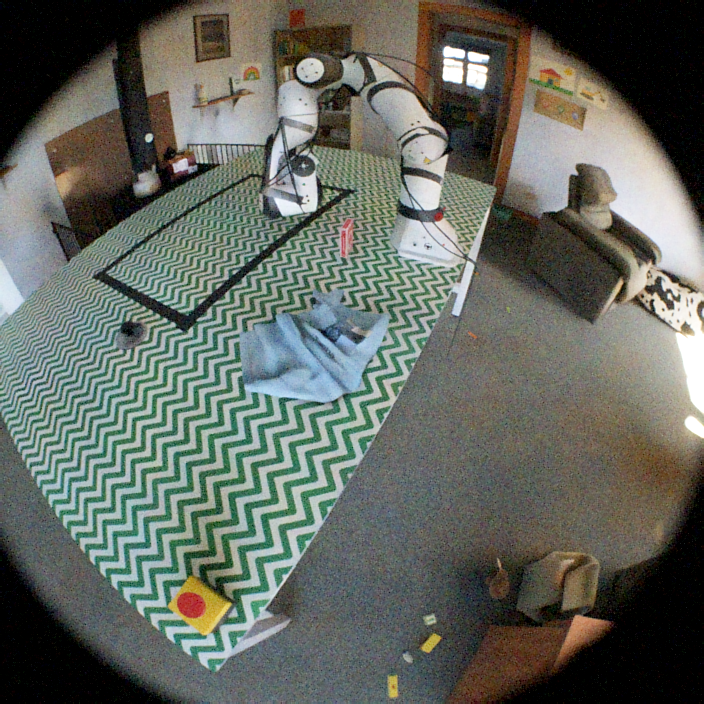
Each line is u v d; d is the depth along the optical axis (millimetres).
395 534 1232
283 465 560
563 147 2185
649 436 1406
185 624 369
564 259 2001
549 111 1960
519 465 1395
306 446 583
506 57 2736
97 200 1911
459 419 1566
